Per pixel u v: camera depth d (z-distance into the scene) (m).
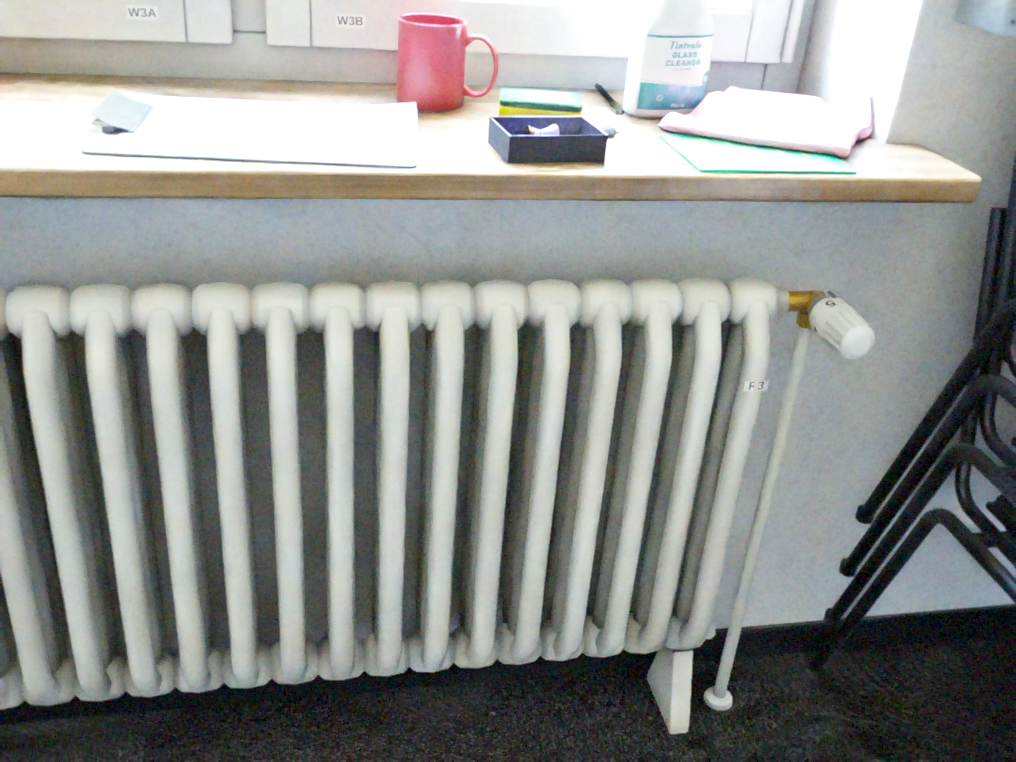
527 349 1.217
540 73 1.345
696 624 1.360
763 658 1.614
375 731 1.429
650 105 1.226
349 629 1.249
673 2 1.180
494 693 1.508
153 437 1.229
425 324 1.108
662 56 1.199
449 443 1.140
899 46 1.189
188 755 1.370
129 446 1.121
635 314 1.150
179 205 1.099
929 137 1.231
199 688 1.276
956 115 1.224
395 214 1.150
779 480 1.453
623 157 1.084
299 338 1.202
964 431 1.271
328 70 1.291
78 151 0.969
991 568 1.172
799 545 1.523
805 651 1.632
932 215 1.286
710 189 1.055
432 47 1.162
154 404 1.052
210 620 1.324
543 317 1.123
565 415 1.279
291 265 1.156
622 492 1.282
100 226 1.094
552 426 1.155
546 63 1.340
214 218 1.113
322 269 1.166
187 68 1.258
